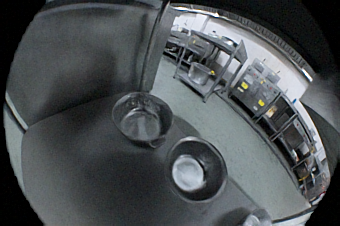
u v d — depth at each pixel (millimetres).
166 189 335
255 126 1596
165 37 598
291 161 1337
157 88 1232
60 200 107
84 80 417
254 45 1576
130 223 189
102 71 476
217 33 2082
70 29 175
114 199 235
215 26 2013
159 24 404
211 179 365
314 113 75
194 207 301
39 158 135
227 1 168
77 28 200
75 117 373
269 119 1592
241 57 1174
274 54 1301
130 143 425
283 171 942
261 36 1255
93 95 530
